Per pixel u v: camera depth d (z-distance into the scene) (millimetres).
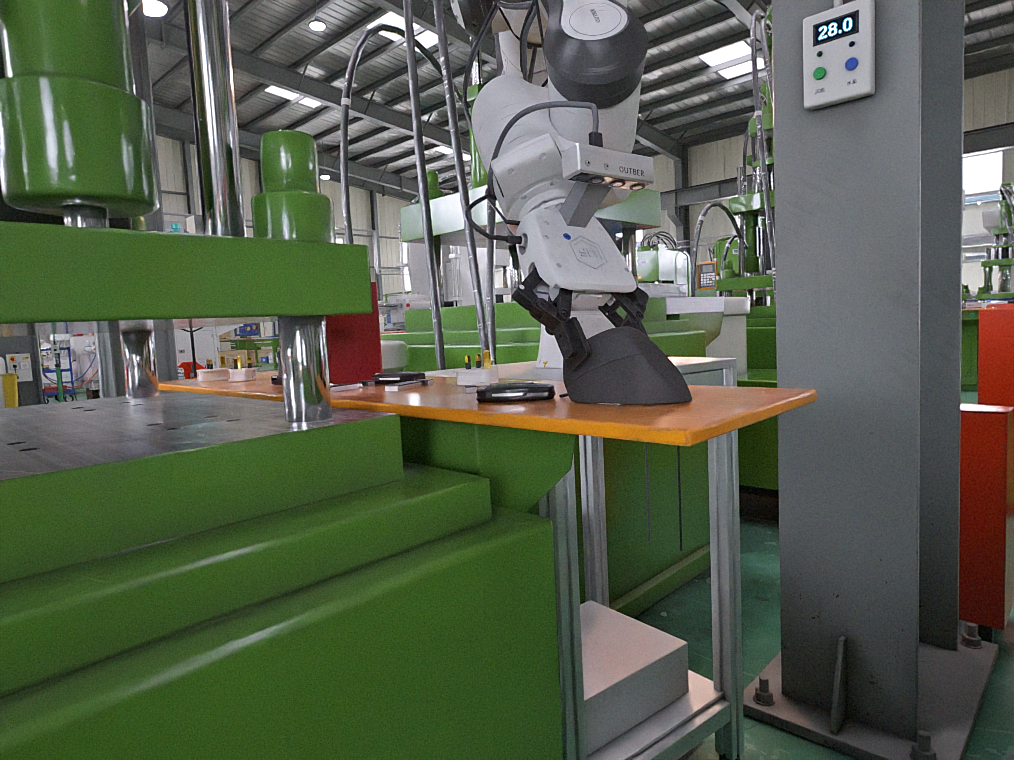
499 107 678
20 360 8297
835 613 1319
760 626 1775
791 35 1273
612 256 627
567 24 600
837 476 1291
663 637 1244
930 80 1481
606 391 563
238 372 1071
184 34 14609
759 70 16313
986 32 14313
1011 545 1644
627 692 1117
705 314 2416
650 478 1963
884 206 1189
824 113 1245
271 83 16140
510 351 1756
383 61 16316
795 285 1312
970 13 13242
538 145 588
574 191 605
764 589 2010
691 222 21345
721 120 19075
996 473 1554
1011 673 1494
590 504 1463
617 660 1168
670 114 19186
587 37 587
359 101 18000
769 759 1248
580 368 577
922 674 1464
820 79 1216
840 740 1254
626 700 1116
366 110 17931
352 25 14626
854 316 1242
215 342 10695
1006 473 1540
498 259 6034
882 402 1222
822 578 1330
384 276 26397
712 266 8034
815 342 1296
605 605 1492
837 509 1297
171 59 16509
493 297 1715
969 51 14931
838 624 1317
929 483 1559
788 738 1306
